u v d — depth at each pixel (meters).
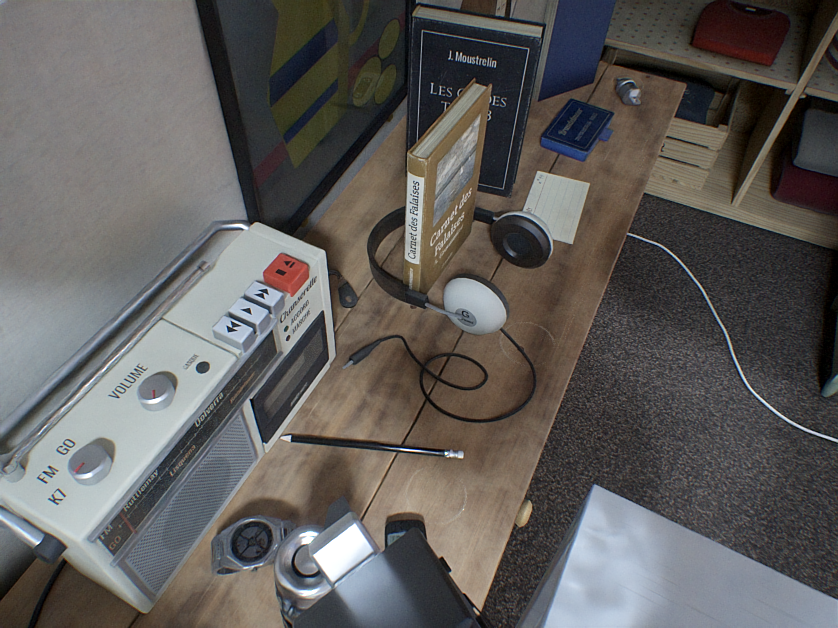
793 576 1.325
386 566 0.240
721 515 1.397
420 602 0.206
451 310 0.748
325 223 0.883
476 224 0.890
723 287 1.794
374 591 0.229
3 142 0.444
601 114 1.018
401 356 0.752
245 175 0.695
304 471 0.662
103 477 0.465
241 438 0.597
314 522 0.630
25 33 0.431
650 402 1.563
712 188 1.986
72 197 0.512
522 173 0.958
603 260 0.854
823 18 1.656
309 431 0.690
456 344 0.767
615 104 1.070
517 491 0.655
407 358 0.750
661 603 0.560
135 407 0.503
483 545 0.621
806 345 1.680
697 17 1.830
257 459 0.651
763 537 1.371
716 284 1.800
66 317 0.551
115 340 0.618
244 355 0.541
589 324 0.788
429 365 0.745
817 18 1.752
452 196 0.744
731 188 1.987
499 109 0.825
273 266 0.580
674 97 1.085
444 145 0.655
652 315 1.727
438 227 0.744
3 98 0.433
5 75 0.429
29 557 0.620
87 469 0.456
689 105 1.928
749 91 2.059
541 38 0.745
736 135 2.150
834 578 1.326
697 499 1.417
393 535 0.611
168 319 0.556
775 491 1.434
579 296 0.815
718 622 0.552
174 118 0.584
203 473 0.557
